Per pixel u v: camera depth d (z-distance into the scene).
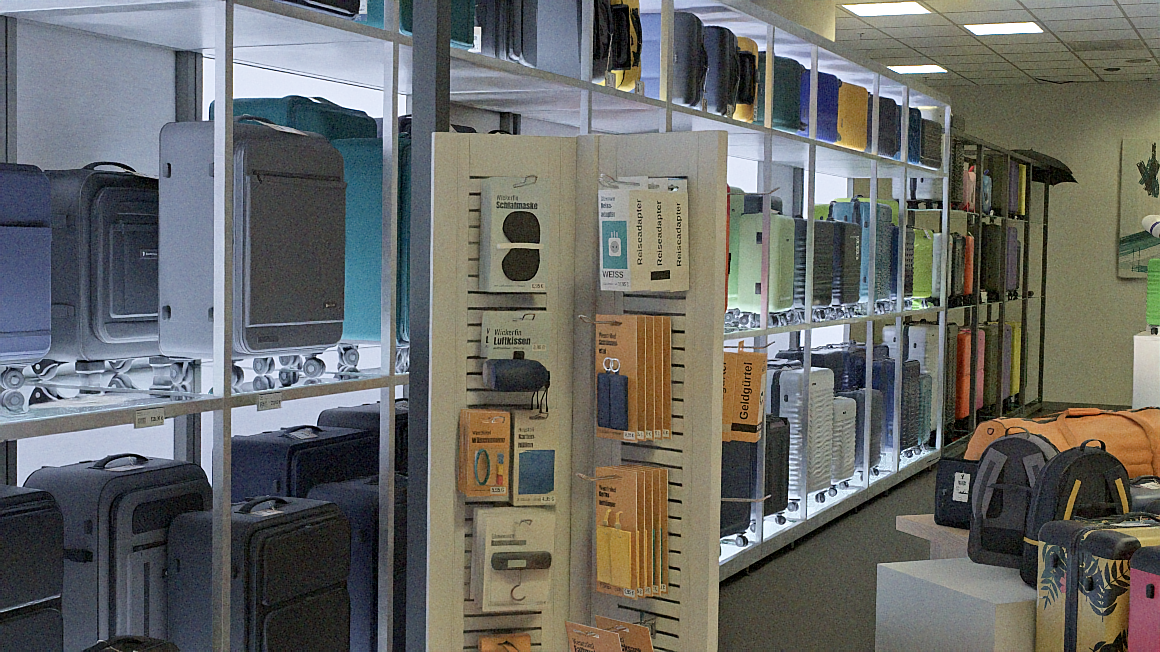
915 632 4.809
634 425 2.962
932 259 11.110
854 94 8.764
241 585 3.875
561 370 3.201
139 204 3.954
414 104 3.864
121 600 3.875
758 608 6.665
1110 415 5.648
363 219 4.477
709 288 2.957
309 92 5.071
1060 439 5.442
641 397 2.978
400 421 5.048
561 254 3.188
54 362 3.905
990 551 5.009
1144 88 15.187
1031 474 4.902
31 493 3.619
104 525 3.857
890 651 4.934
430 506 3.144
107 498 3.863
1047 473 4.631
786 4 9.754
